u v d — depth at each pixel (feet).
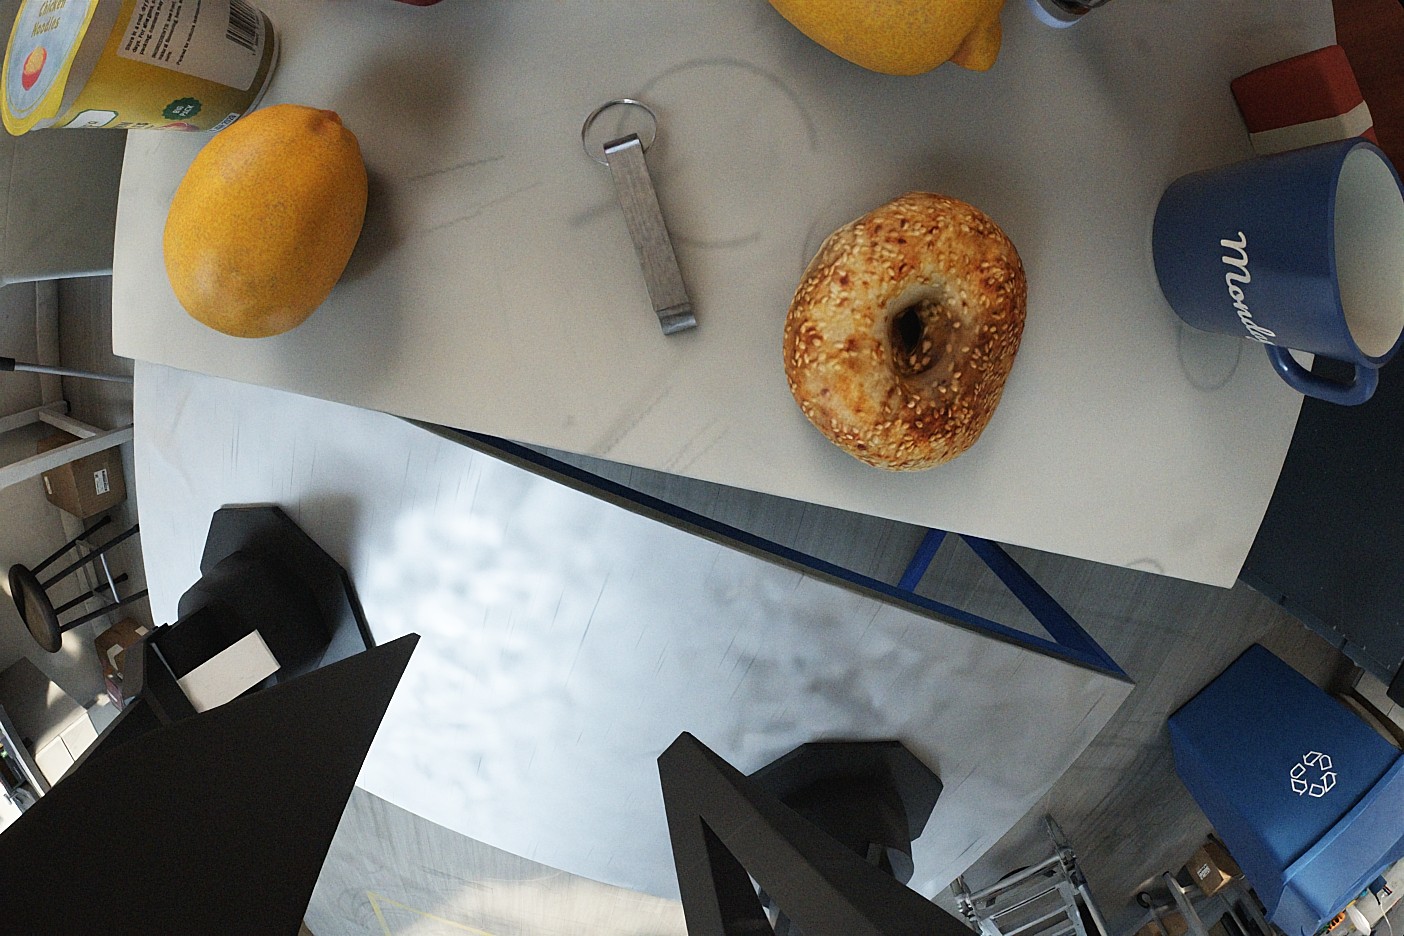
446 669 1.367
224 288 0.427
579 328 0.633
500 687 1.372
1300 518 1.299
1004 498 0.668
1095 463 0.644
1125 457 0.638
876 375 0.517
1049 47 0.477
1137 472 0.644
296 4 0.489
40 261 0.580
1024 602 1.905
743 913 0.242
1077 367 0.607
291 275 0.466
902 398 0.528
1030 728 1.344
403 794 1.584
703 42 0.517
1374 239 0.285
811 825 0.259
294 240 0.443
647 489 3.559
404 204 0.591
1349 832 1.670
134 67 0.302
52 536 3.681
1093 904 3.406
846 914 0.186
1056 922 5.444
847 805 1.284
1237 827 2.809
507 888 5.299
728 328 0.624
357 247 0.609
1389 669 0.765
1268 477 0.626
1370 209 0.273
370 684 0.187
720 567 1.217
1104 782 4.360
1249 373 0.579
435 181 0.581
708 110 0.545
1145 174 0.514
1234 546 0.669
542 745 1.433
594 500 1.183
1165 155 0.501
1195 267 0.466
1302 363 0.560
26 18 0.183
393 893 5.733
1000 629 1.338
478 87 0.542
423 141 0.564
